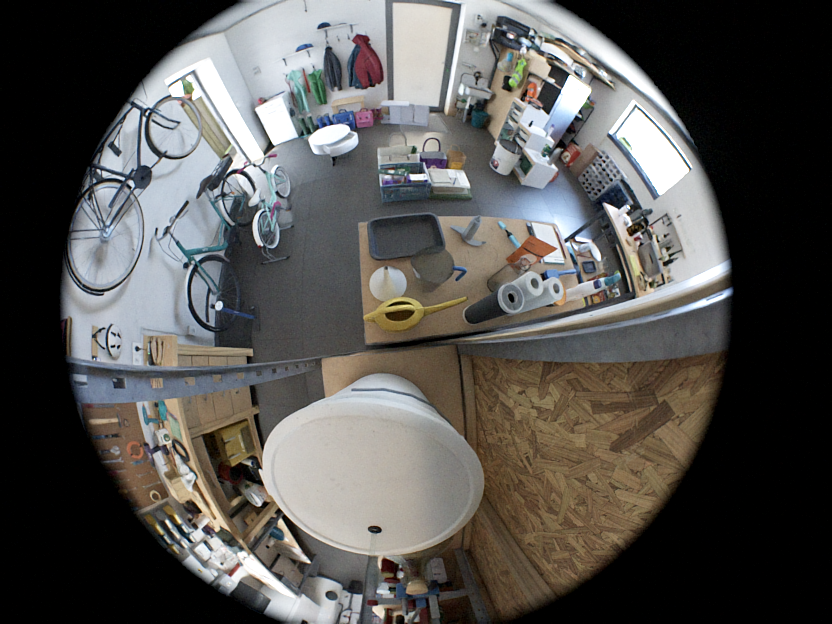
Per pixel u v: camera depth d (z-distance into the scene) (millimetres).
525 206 1798
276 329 1479
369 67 1240
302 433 188
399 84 1783
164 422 417
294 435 187
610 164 1192
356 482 173
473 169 1912
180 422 452
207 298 903
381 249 650
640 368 70
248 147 1781
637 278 655
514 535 158
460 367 578
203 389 139
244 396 1156
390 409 196
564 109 1162
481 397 492
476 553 264
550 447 186
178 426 436
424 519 155
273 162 2021
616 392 96
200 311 1220
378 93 1835
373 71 1326
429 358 572
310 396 1358
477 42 734
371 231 634
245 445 951
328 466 178
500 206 1778
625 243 720
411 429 193
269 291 1557
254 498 764
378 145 2010
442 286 623
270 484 159
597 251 1333
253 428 1145
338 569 690
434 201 1767
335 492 167
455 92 1793
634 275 657
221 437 825
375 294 610
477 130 2195
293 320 1498
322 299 1539
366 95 1846
